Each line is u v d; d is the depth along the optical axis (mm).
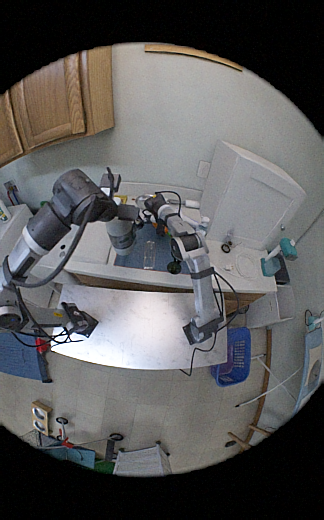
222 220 617
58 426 586
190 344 496
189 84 280
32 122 272
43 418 558
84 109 288
